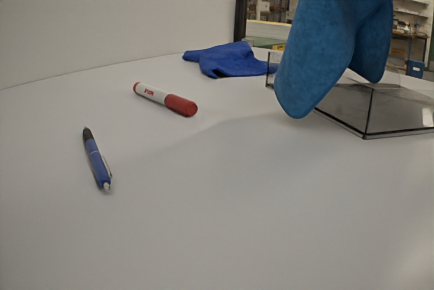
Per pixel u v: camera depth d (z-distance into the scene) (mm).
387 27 363
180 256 195
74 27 635
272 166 312
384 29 369
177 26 904
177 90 546
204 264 190
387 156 347
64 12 603
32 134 351
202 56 720
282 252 202
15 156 299
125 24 748
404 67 5867
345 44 373
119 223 220
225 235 216
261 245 208
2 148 313
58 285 163
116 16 719
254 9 6743
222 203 251
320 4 355
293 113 409
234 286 175
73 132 362
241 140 365
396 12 7714
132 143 343
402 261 191
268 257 198
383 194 271
